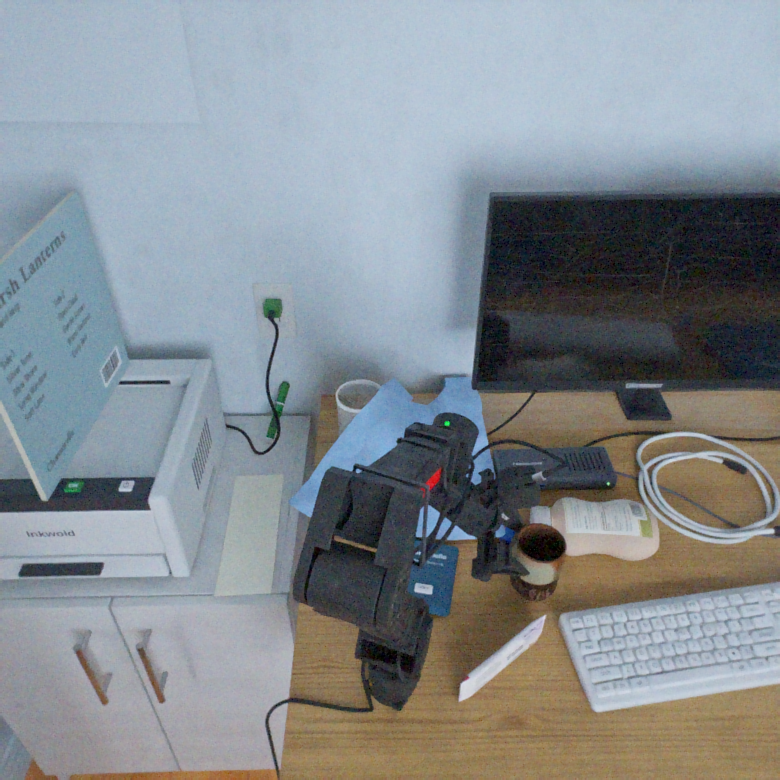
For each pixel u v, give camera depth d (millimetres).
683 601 944
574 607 958
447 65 991
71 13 947
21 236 1154
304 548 575
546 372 1070
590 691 853
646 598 970
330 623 939
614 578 995
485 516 871
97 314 1086
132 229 1147
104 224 1141
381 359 1321
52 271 955
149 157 1071
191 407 1118
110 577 1093
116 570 1063
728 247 937
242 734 1322
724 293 983
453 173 1091
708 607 932
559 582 989
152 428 1116
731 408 1281
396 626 682
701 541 1046
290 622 1091
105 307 1111
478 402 1246
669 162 1085
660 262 950
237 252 1174
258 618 1079
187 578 1090
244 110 1027
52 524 997
